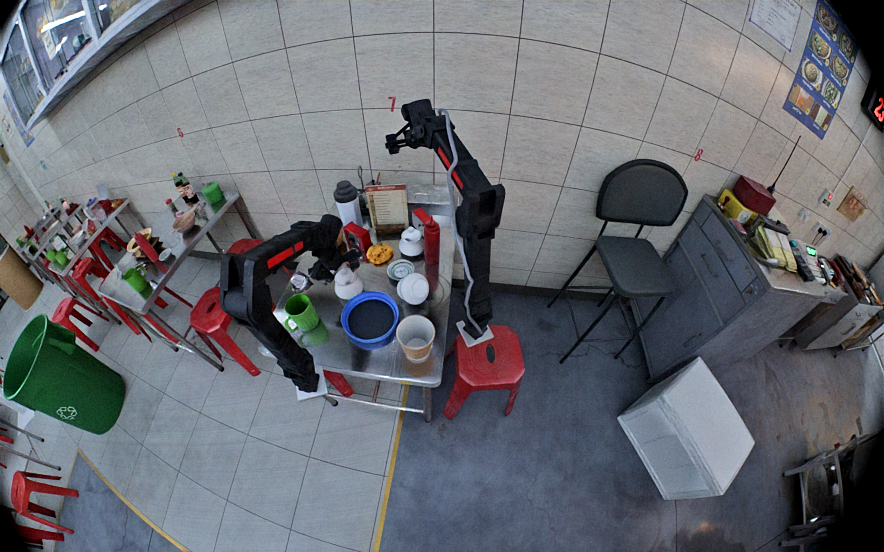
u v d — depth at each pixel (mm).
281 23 765
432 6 711
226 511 913
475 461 1170
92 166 1359
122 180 1470
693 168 922
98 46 504
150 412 1191
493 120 1011
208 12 685
